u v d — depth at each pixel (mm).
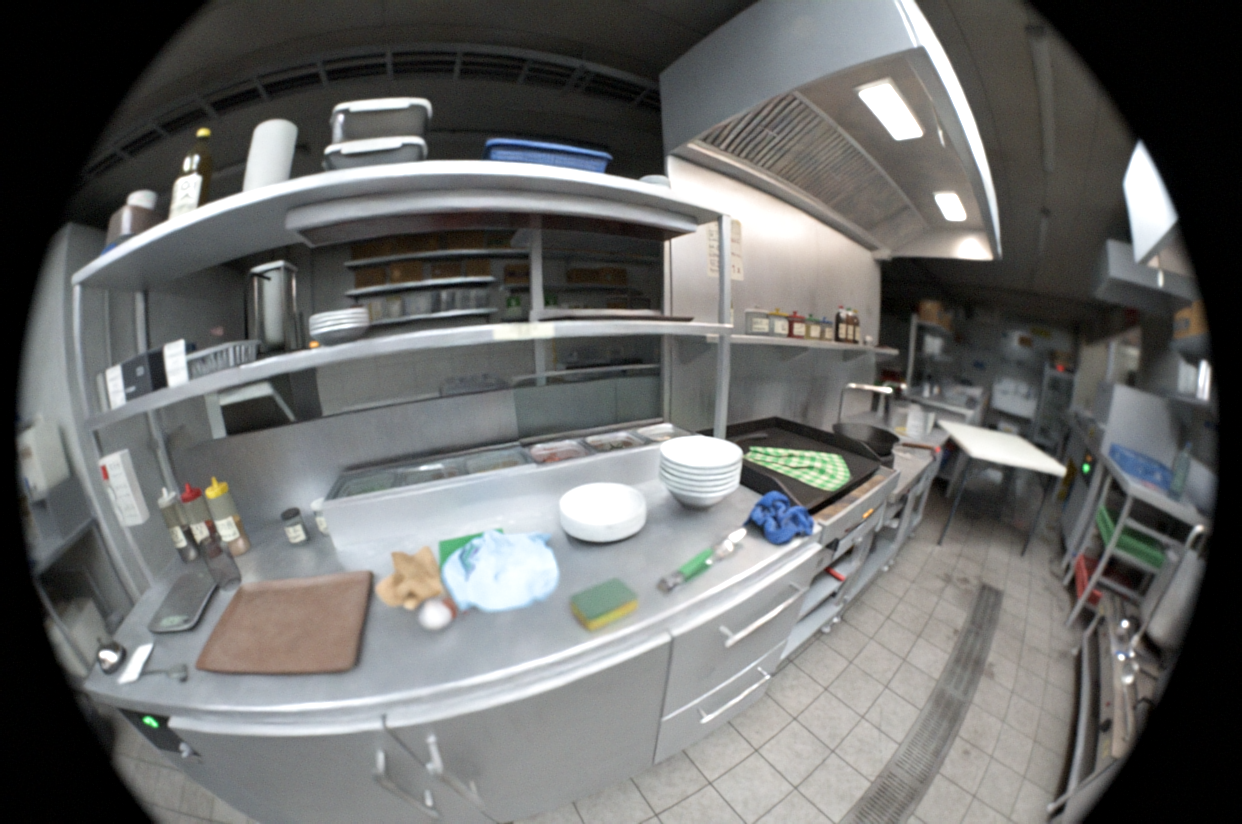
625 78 963
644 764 692
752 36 484
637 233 852
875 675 981
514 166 523
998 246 896
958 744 526
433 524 738
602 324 710
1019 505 1881
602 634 474
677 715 648
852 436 1544
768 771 724
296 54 359
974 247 1157
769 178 1074
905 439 1514
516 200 607
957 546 1632
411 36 557
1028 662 639
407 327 2944
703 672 621
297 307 2300
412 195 504
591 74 925
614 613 493
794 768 711
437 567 566
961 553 1552
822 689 996
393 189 476
